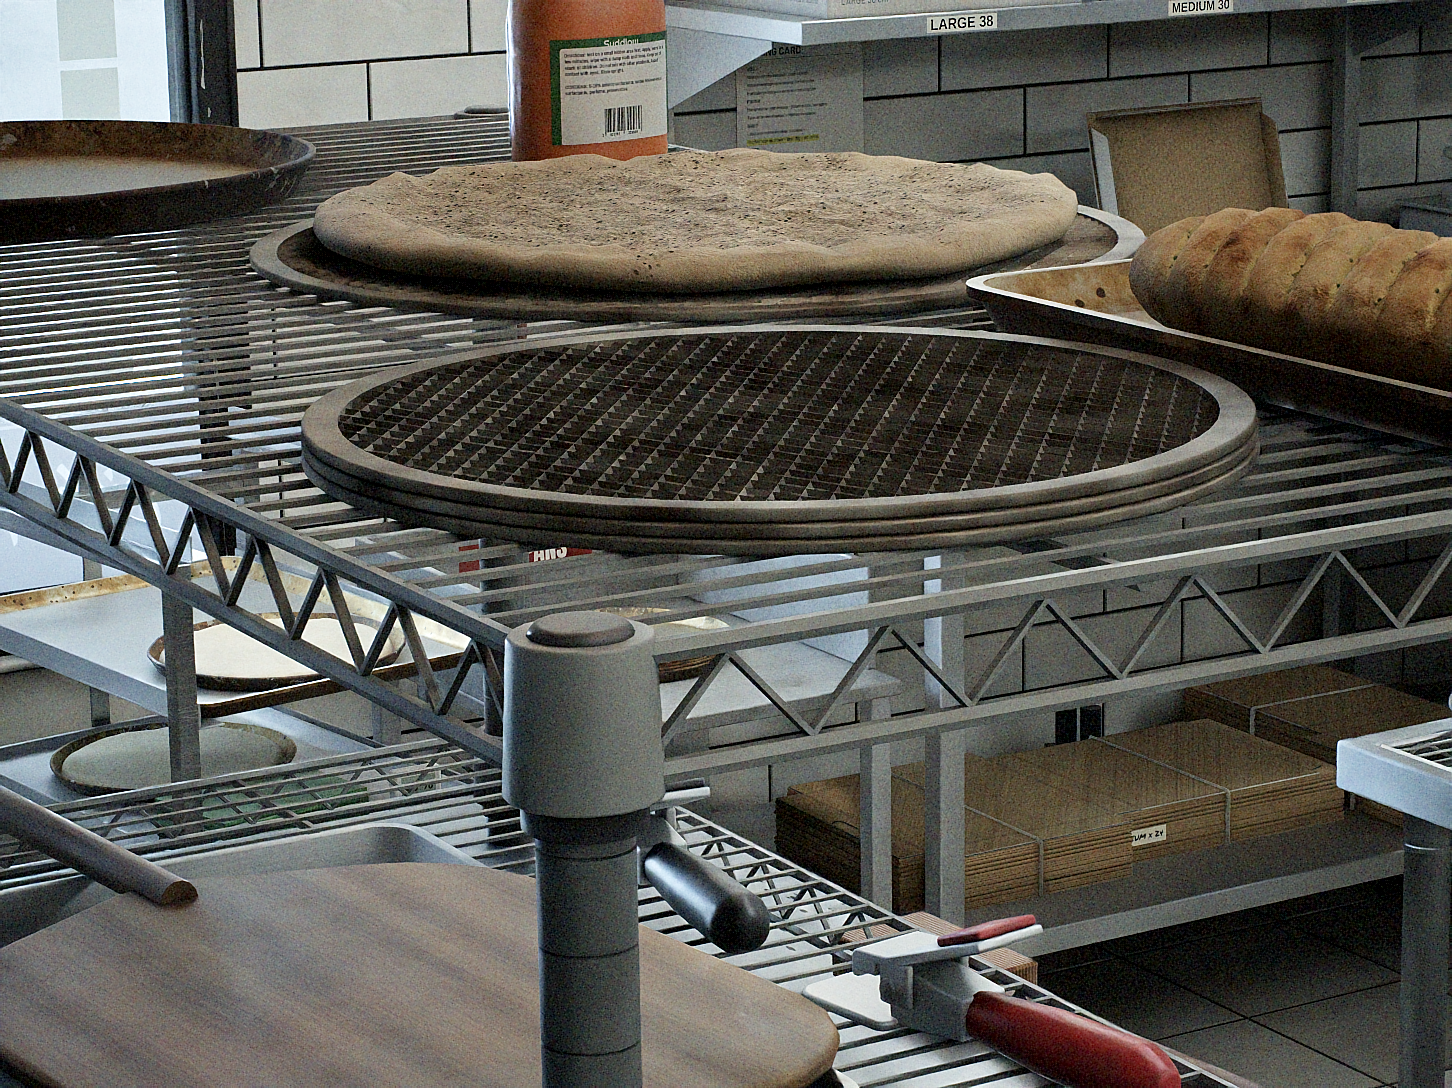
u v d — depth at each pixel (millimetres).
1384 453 5856
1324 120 5664
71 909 1753
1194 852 5055
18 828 1802
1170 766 5178
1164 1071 1499
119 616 4436
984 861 4828
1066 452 1046
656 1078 1463
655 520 976
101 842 1749
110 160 1805
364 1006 1549
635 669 878
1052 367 1179
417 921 1656
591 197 1543
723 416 1104
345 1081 1465
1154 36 5467
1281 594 5802
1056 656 5595
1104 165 5071
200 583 4596
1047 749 5284
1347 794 5243
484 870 1726
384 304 1373
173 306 1396
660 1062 1480
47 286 1439
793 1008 1537
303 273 1448
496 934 1636
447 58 4881
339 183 1735
